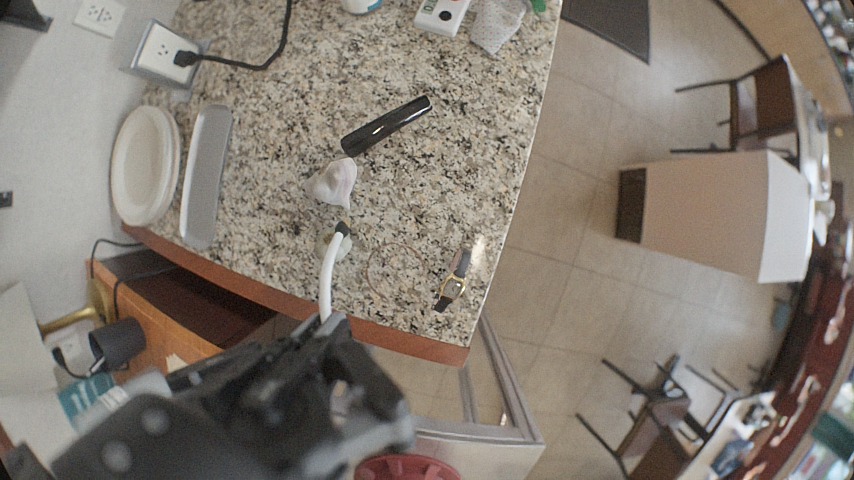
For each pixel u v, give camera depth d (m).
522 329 1.341
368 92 0.342
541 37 0.324
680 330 1.339
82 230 0.268
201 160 0.355
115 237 0.367
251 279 0.383
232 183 0.362
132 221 0.321
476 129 0.347
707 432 0.835
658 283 1.296
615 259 1.282
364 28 0.328
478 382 1.389
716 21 0.993
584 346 1.353
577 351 1.357
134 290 0.321
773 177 0.376
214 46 0.328
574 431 1.446
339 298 0.382
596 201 1.244
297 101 0.344
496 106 0.342
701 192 0.671
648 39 1.085
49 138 0.139
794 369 1.035
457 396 1.405
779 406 0.814
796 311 1.278
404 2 0.320
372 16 0.324
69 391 0.169
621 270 1.290
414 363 1.378
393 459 0.382
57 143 0.162
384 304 0.382
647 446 0.961
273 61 0.335
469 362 1.372
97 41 0.163
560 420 1.430
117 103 0.281
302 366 0.099
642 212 1.036
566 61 1.147
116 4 0.155
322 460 0.061
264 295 0.385
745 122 0.716
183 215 0.361
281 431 0.067
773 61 0.386
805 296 1.066
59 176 0.186
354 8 0.303
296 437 0.066
